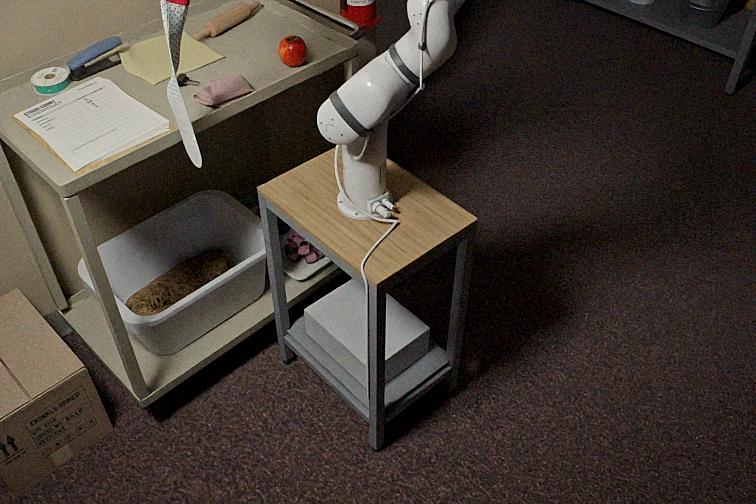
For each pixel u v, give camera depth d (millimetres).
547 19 3740
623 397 2079
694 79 3331
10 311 1930
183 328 1978
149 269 2182
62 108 1615
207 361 1988
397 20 2843
